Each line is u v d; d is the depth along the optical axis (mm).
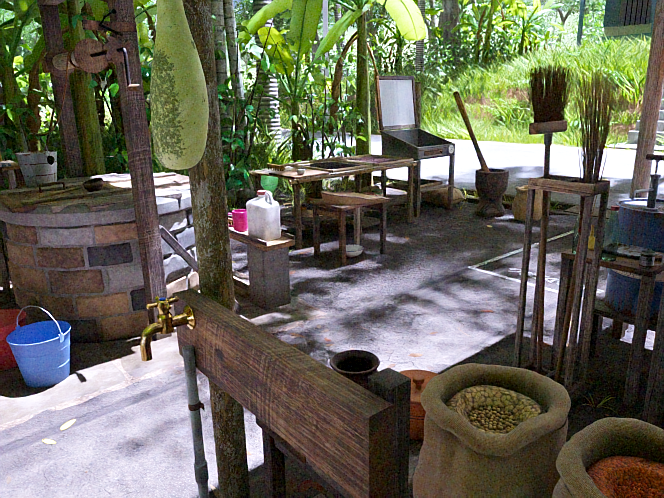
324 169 4737
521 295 2304
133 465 1962
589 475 884
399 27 7709
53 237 2757
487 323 3079
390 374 836
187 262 3009
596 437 916
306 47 6371
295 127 6825
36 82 4688
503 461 940
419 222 5457
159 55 866
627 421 945
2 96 4932
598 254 2140
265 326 3093
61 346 2488
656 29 2530
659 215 2324
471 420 1061
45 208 2732
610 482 879
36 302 2910
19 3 4570
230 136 5415
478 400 1114
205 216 1185
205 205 1178
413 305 3360
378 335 2959
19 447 2078
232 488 1390
